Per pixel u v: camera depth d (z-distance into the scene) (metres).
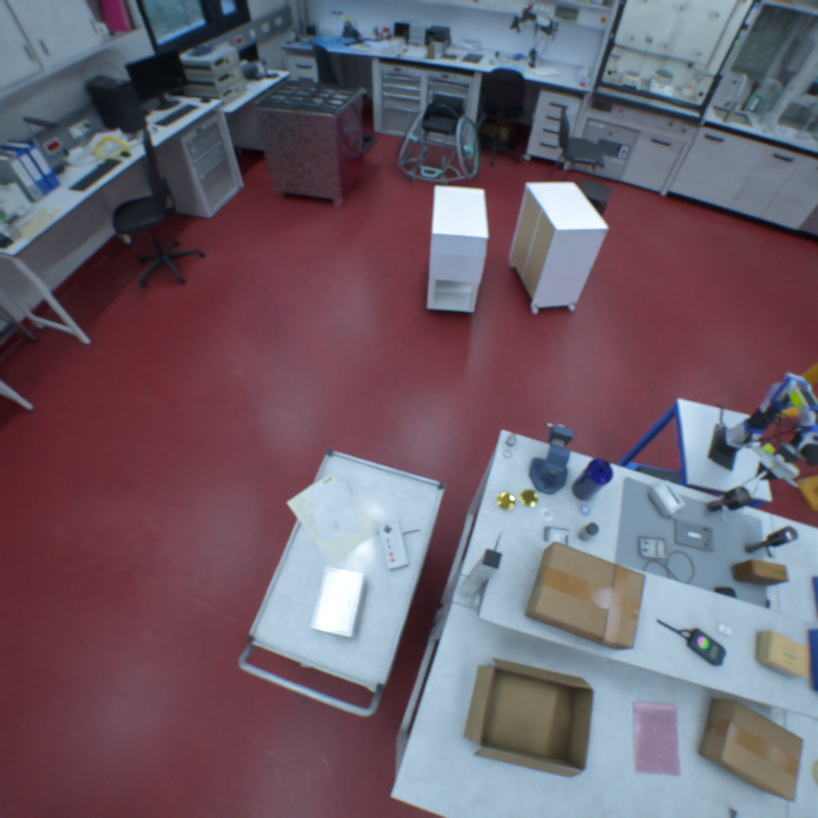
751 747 1.045
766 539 1.369
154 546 2.297
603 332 3.248
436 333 3.174
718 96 3.962
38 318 3.034
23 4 2.139
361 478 1.648
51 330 3.152
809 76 3.404
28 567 2.188
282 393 2.866
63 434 2.654
